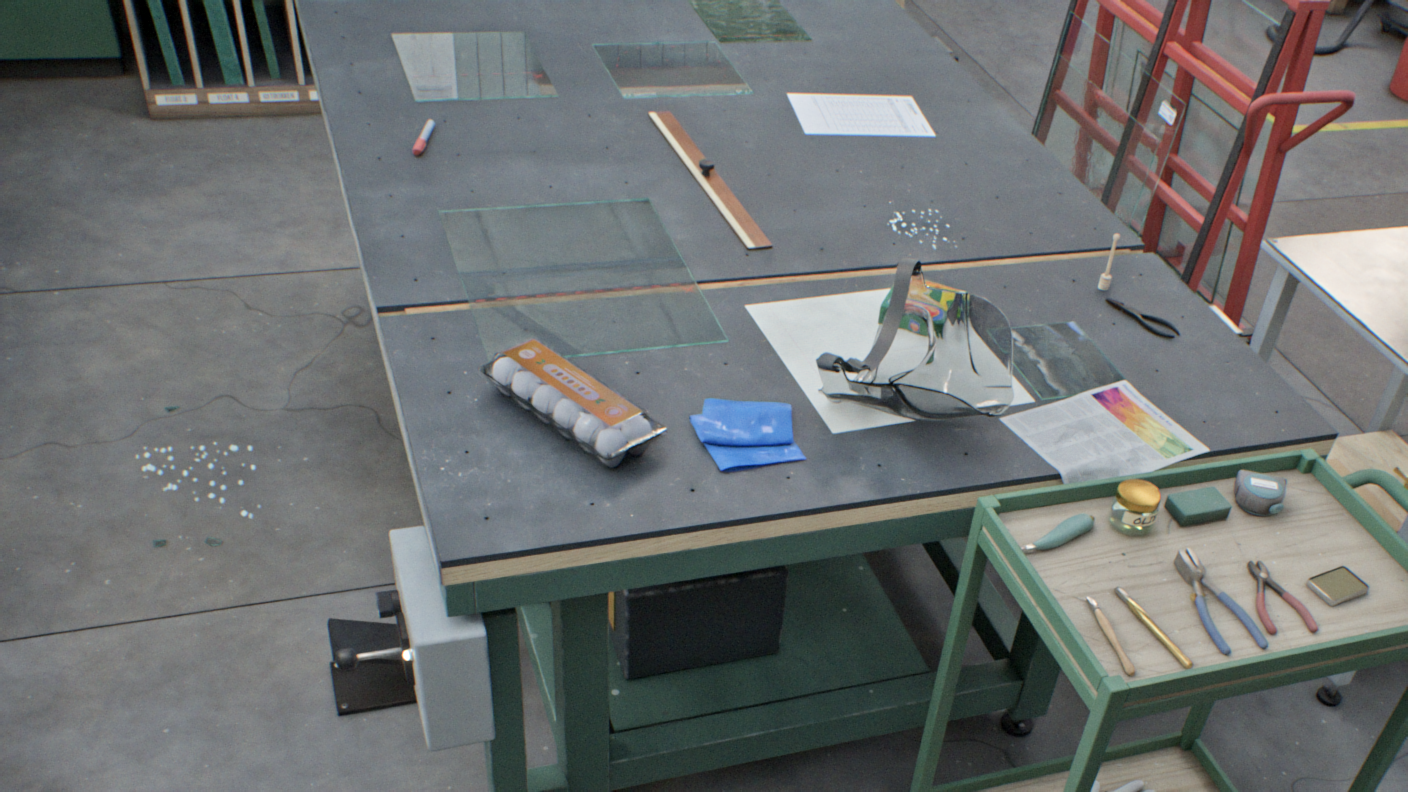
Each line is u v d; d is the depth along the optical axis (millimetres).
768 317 2388
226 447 3301
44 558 2955
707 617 2603
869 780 2771
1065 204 2857
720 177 2761
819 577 2932
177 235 3978
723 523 1969
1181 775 2661
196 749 2628
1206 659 1886
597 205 2613
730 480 2038
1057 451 2193
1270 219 4930
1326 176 5271
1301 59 3303
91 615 2850
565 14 3296
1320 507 2183
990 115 3152
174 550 3020
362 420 3441
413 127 2762
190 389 3451
